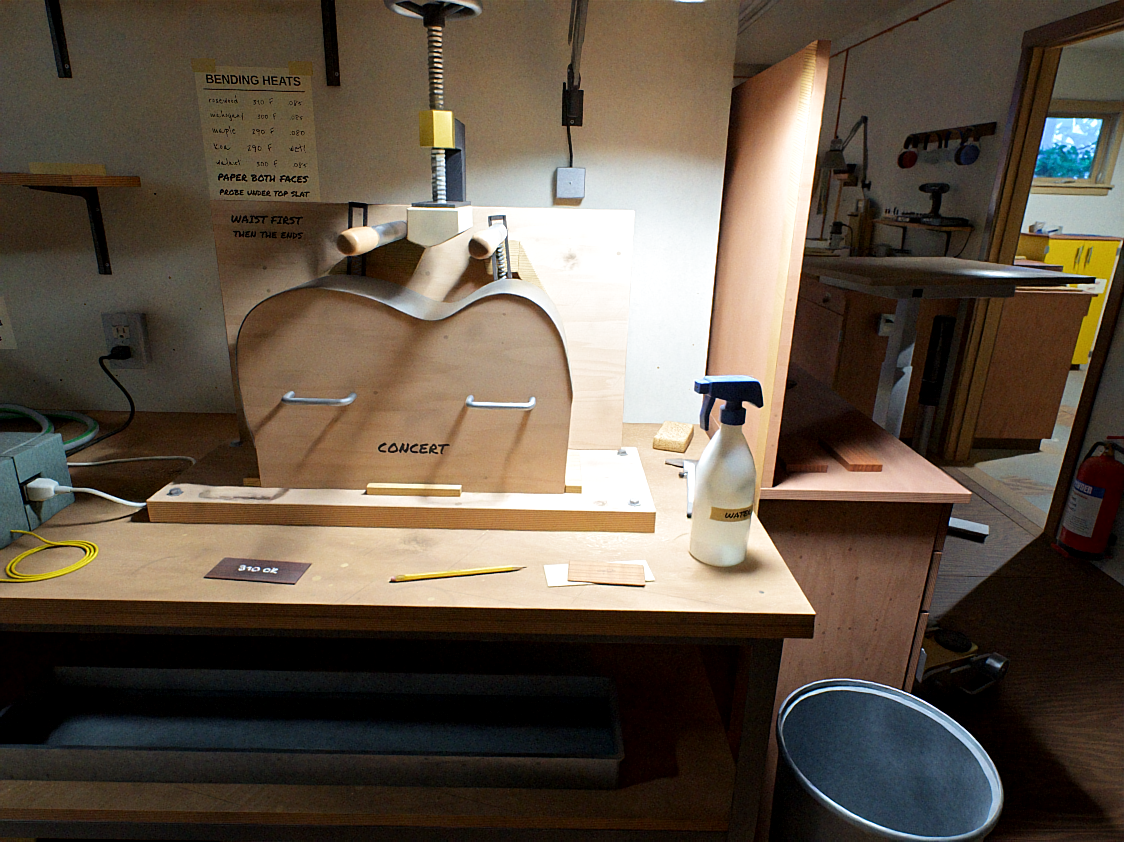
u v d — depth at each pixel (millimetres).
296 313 961
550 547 966
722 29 1266
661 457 1302
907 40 4263
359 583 867
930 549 1182
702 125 1317
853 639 1238
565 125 1313
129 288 1409
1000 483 3461
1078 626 2316
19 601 821
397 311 960
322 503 998
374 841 977
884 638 1238
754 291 1196
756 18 4441
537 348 978
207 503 995
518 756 985
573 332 1163
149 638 1311
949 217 3568
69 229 1372
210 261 1392
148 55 1275
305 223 1106
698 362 1463
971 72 3593
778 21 4797
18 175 1151
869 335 3684
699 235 1381
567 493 1053
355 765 994
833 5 4353
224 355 1453
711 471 895
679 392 1483
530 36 1268
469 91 1297
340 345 975
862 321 3661
